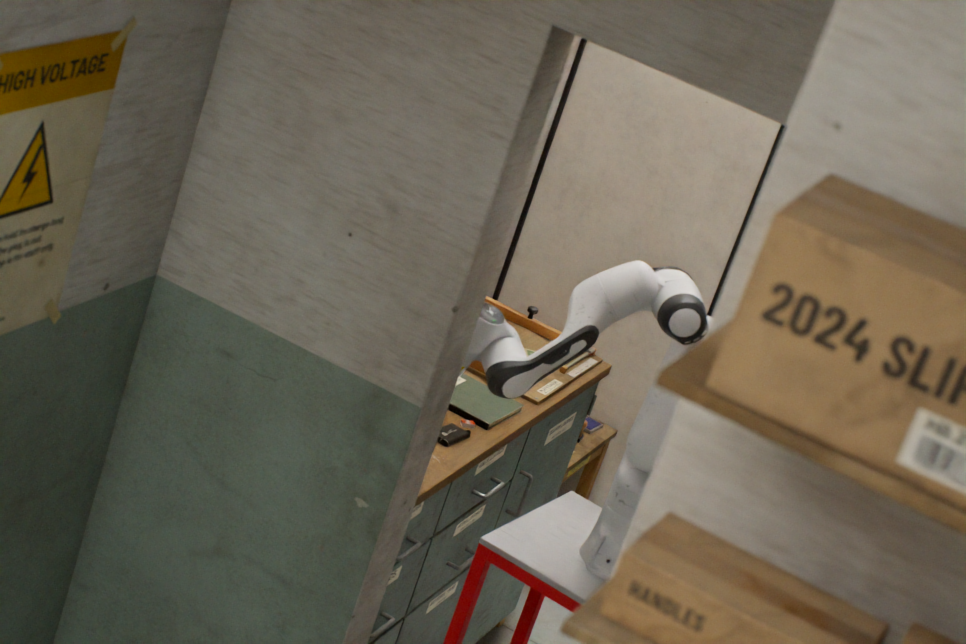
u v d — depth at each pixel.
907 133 2.569
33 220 4.010
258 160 4.385
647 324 6.442
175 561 4.712
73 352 4.382
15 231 3.972
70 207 4.109
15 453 4.354
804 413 2.420
